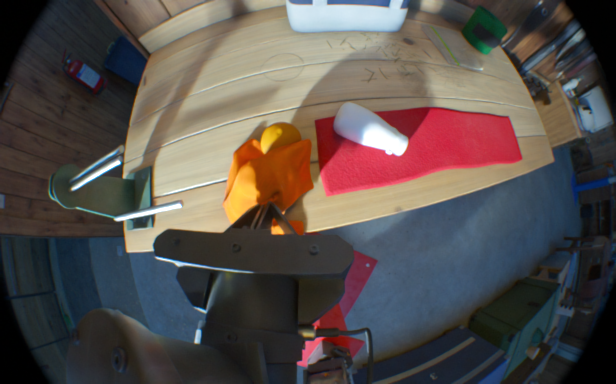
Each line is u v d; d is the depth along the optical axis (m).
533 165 0.247
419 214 1.101
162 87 0.300
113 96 0.969
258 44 0.304
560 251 0.899
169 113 0.287
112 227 0.948
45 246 1.076
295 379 0.069
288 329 0.083
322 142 0.265
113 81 0.928
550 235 0.965
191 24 0.302
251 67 0.292
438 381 0.523
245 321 0.075
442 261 1.046
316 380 0.244
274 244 0.090
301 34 0.303
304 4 0.233
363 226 1.105
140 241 0.254
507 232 1.035
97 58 0.656
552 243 0.944
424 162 0.257
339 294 0.100
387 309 1.019
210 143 0.273
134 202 0.257
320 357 0.331
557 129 0.502
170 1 0.218
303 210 0.253
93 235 0.744
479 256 1.029
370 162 0.259
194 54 0.310
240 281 0.090
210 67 0.299
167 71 0.307
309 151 0.236
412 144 0.261
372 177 0.256
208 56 0.305
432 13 0.323
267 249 0.088
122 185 0.231
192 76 0.298
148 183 0.263
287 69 0.288
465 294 0.991
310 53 0.293
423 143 0.261
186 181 0.265
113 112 1.002
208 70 0.298
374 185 0.254
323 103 0.277
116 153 0.114
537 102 0.631
